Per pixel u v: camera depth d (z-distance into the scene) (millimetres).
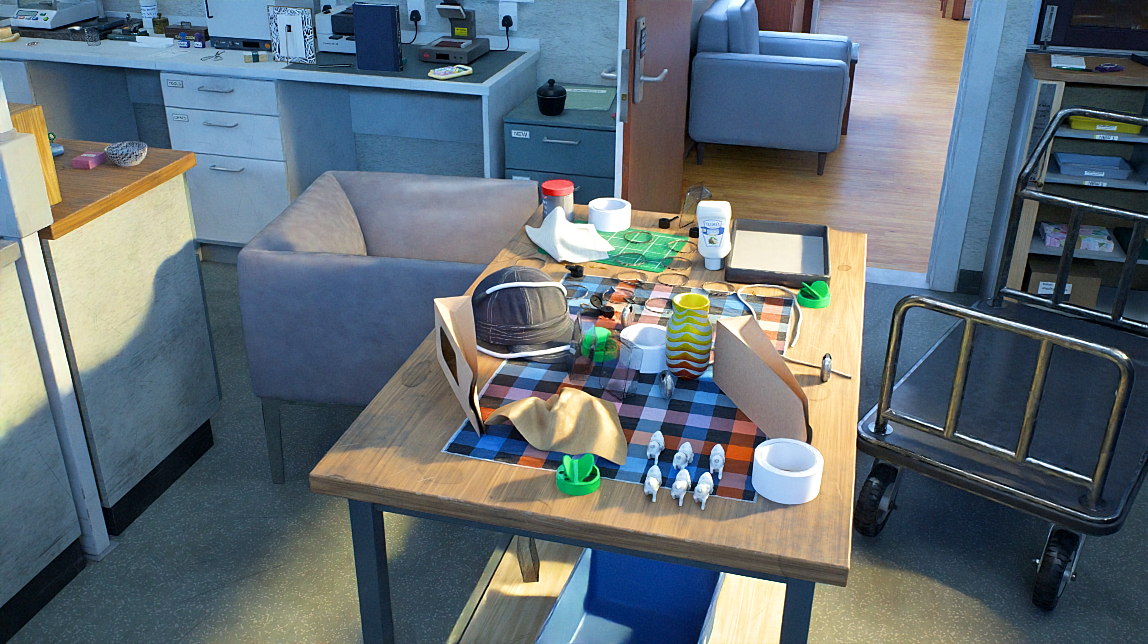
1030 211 3735
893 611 2568
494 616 2257
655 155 3658
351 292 2694
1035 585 2498
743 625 2238
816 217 4979
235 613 2546
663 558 1538
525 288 1925
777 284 2205
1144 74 3501
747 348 1715
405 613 2550
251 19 4130
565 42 4229
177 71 4070
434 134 4523
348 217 3139
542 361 1901
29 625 2504
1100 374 3040
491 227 3200
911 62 7926
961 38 8736
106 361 2667
